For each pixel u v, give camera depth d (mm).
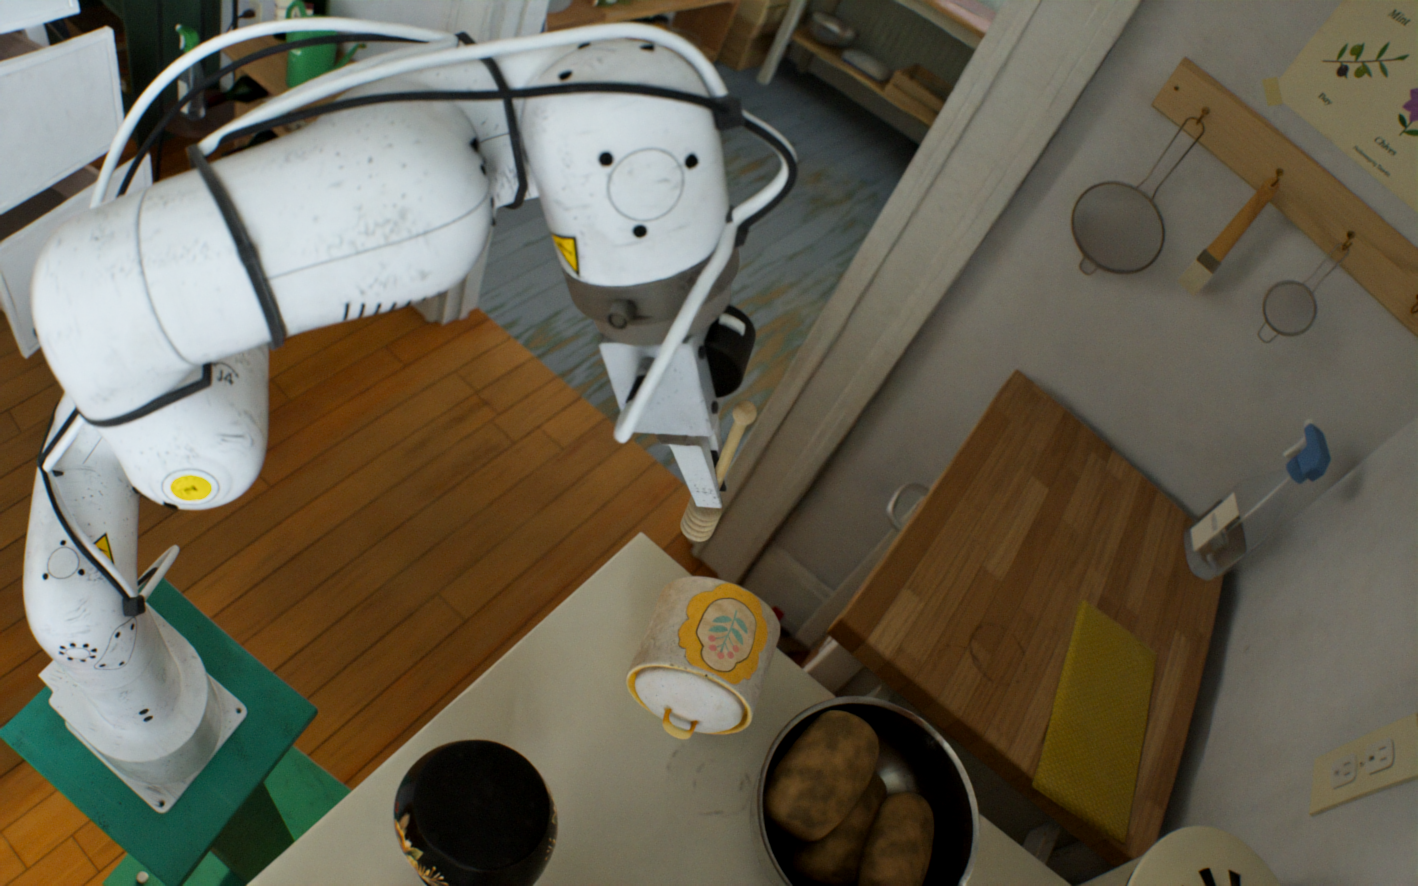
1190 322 1028
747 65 3584
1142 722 854
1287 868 595
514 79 340
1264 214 893
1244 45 805
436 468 1797
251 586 1478
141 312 262
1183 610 1000
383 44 1661
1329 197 818
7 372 1508
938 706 795
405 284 295
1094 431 1200
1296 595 913
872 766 595
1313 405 964
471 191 291
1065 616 918
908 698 815
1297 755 696
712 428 397
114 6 1762
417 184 276
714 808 617
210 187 262
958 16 2874
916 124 3668
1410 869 489
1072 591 948
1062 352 1171
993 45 998
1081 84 931
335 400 1809
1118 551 1024
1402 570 724
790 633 1743
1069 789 763
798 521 1673
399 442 1804
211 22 1972
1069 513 1034
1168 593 1010
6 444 1415
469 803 421
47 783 1102
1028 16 929
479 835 411
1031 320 1176
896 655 807
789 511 1635
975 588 897
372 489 1709
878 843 571
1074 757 790
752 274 2612
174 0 1820
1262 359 985
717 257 330
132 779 567
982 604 887
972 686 814
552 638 662
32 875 1019
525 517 1802
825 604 1622
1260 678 867
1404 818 521
